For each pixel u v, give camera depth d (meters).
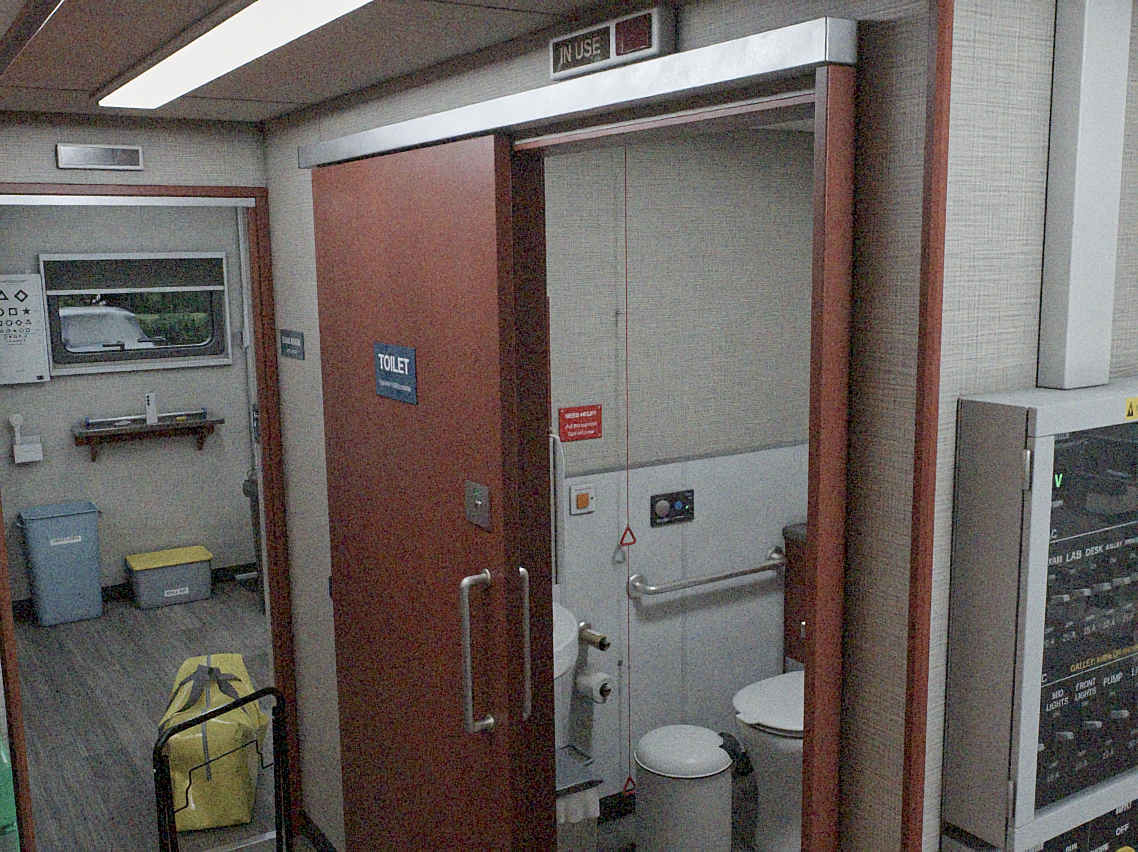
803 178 3.705
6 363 5.511
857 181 1.350
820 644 1.418
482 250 2.076
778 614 3.897
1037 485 1.247
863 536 1.399
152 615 5.721
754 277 3.646
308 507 3.204
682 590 3.647
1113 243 1.375
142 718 4.453
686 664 3.699
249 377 6.186
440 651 2.415
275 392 3.320
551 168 3.190
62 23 1.801
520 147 2.008
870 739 1.423
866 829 1.444
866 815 1.442
